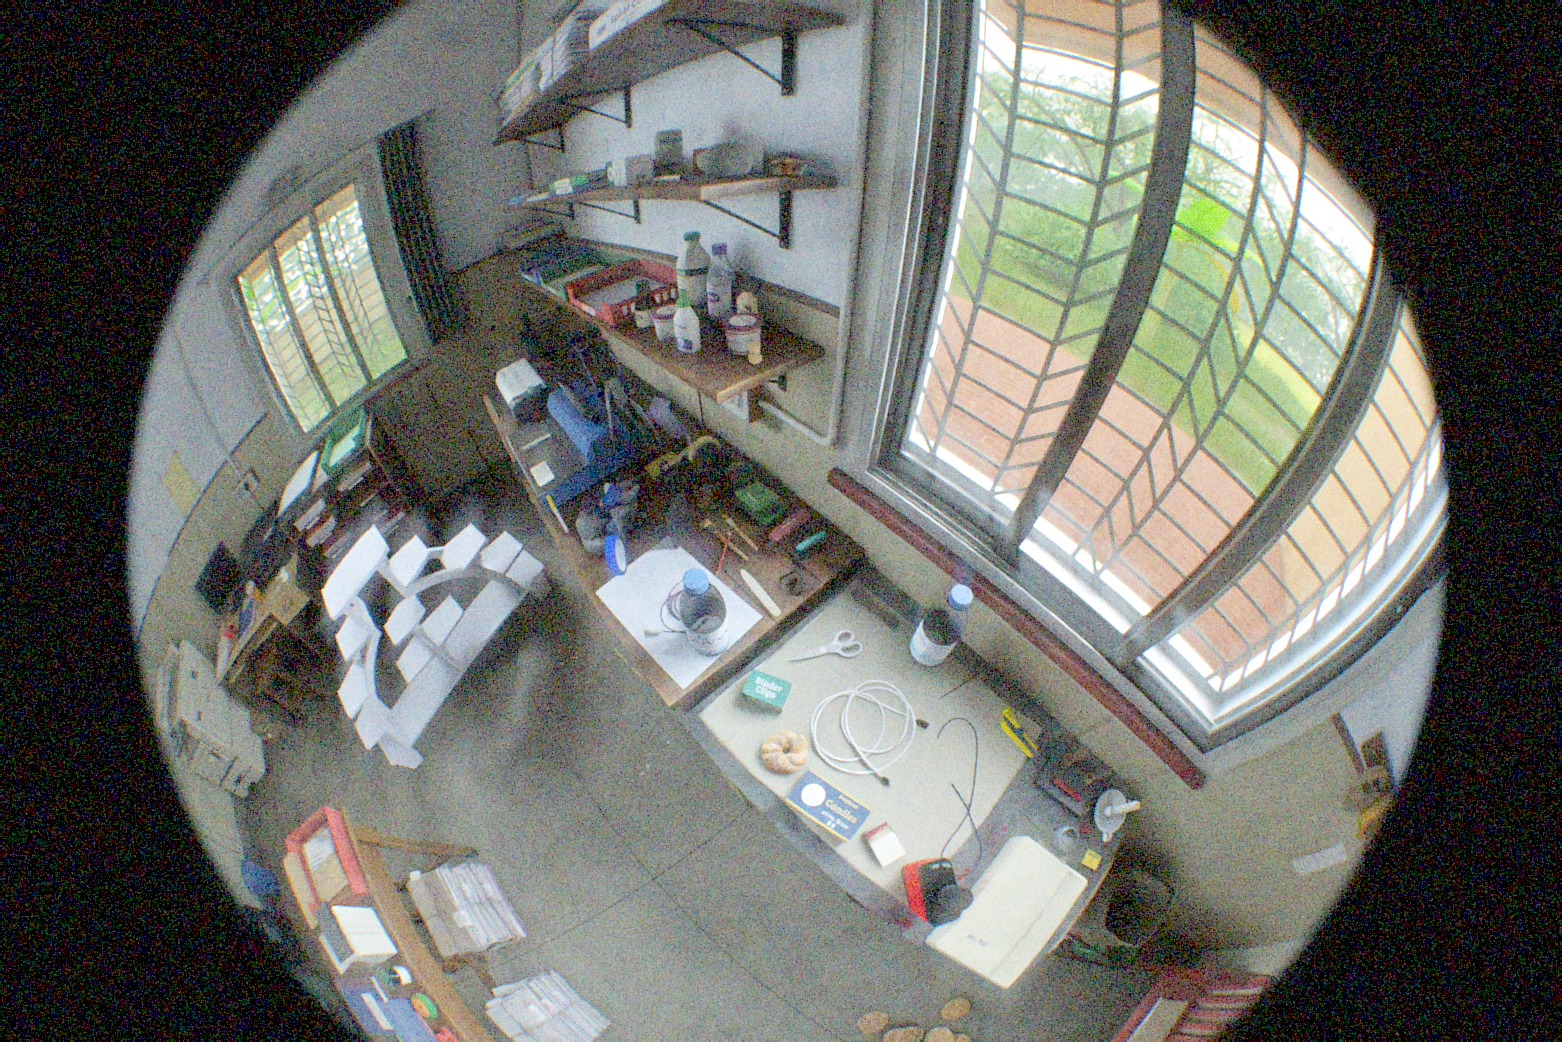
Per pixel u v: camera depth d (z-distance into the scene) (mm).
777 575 1019
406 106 484
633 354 1508
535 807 1256
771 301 811
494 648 1667
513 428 1391
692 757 1456
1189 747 504
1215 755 447
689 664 876
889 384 761
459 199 1113
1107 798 673
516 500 2239
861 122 397
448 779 1247
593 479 1171
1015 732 789
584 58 317
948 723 835
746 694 837
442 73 469
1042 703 835
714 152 421
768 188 462
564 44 316
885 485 884
